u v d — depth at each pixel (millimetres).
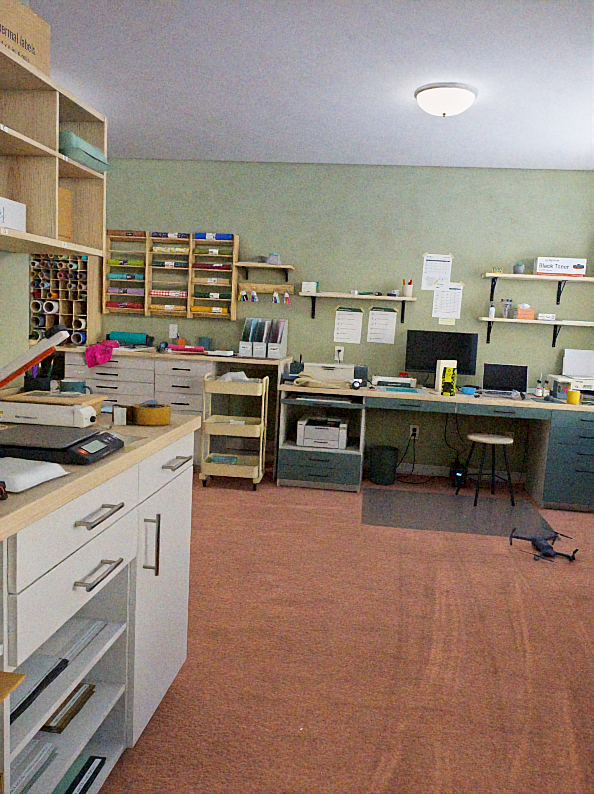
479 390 5130
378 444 5459
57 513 1274
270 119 4130
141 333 5478
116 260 5475
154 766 1827
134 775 1788
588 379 4775
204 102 3860
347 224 5283
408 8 2555
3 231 1546
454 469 5072
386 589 3103
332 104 3770
